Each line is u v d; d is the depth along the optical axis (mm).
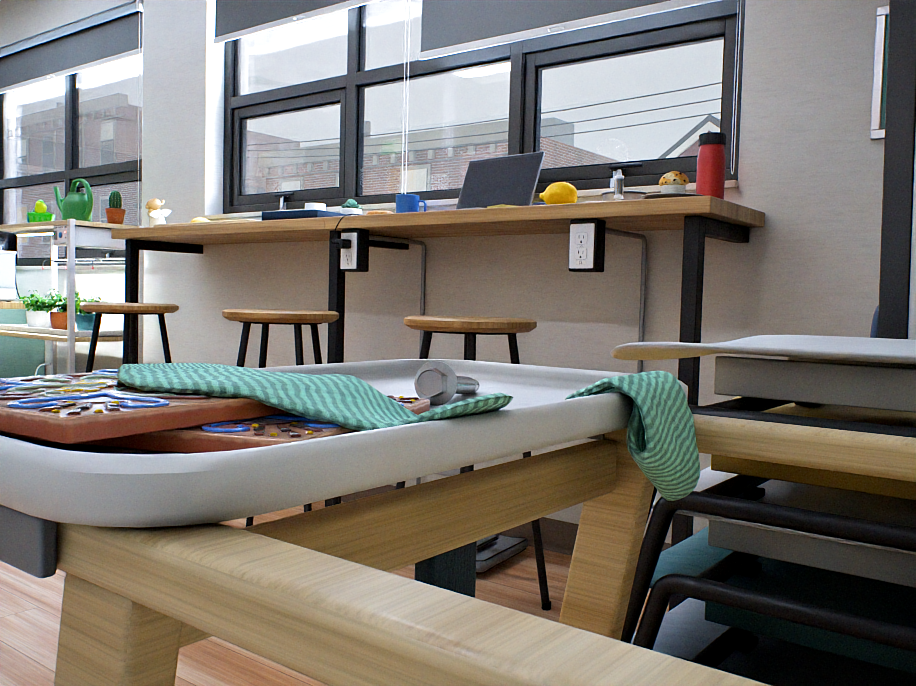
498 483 459
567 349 2628
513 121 2842
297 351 2354
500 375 668
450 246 2901
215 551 237
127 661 264
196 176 3775
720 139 2175
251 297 3561
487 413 374
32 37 4685
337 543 362
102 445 346
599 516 585
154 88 3957
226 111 3783
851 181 2114
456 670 175
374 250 3120
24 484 259
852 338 1010
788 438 501
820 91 2154
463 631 184
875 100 2065
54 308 4052
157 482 249
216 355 3719
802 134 2183
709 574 738
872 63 2078
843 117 2122
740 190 2285
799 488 881
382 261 3097
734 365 802
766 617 789
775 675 764
